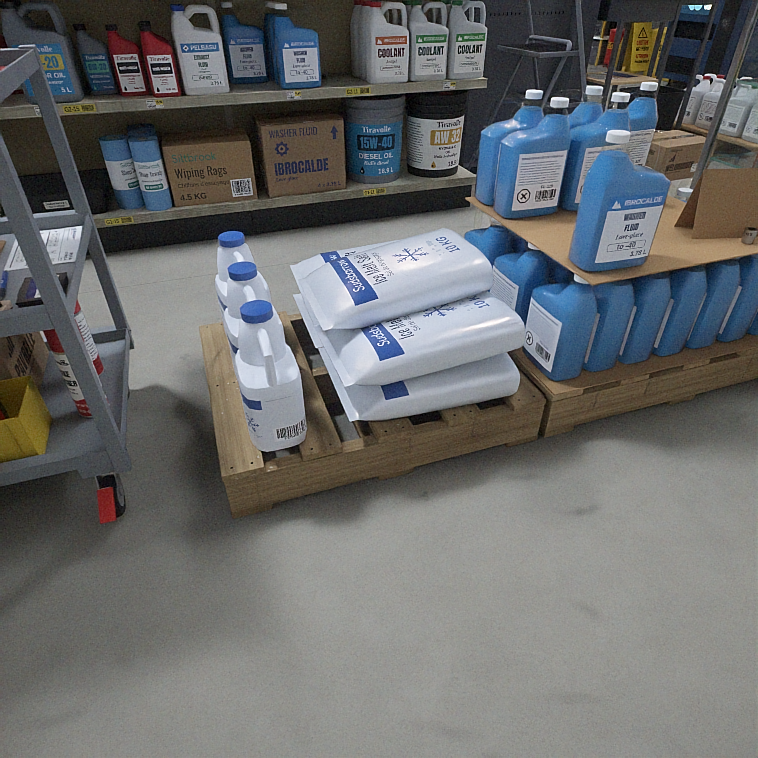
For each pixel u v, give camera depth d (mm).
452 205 2843
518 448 1420
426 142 2624
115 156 2237
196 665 978
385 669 971
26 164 2439
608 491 1302
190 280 2199
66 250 1210
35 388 1194
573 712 914
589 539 1192
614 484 1320
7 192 814
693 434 1462
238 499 1208
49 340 1134
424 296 1288
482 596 1084
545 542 1186
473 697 933
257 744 877
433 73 2399
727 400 1577
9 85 894
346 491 1304
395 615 1053
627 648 1000
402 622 1041
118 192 2328
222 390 1392
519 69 3153
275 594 1089
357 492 1301
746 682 952
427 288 1281
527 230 1457
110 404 1301
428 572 1128
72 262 1163
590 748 872
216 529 1216
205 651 998
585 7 2990
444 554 1163
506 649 999
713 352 1519
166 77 2085
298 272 1577
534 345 1438
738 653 993
